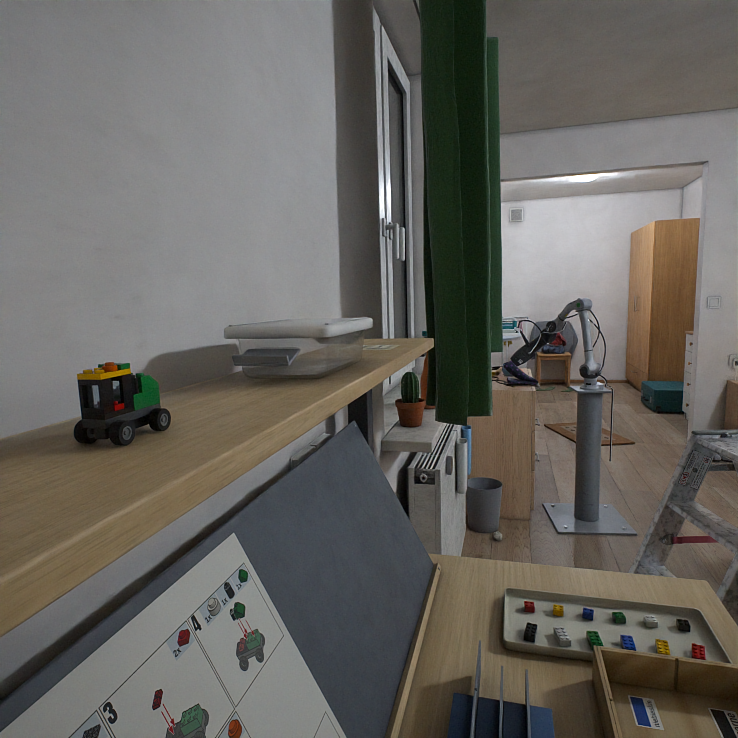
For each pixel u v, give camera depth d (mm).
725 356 4066
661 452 4100
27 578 161
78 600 427
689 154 3935
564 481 3537
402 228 2006
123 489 224
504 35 2638
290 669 526
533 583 947
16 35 370
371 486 917
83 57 427
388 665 689
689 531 2749
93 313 440
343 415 1101
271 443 325
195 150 580
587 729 627
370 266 1303
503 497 2968
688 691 670
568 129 4124
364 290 1251
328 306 1005
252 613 517
